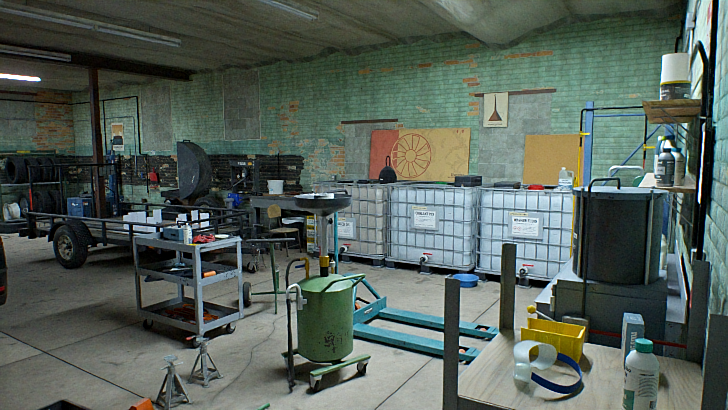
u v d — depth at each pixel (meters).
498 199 5.697
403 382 3.331
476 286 5.708
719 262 1.348
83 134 12.329
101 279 6.070
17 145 11.438
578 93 6.109
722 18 1.577
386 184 6.633
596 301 1.527
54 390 3.194
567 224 5.323
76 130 12.495
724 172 1.365
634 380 1.001
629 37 5.742
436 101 7.139
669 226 5.702
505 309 1.553
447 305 1.116
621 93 5.854
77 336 4.160
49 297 5.295
